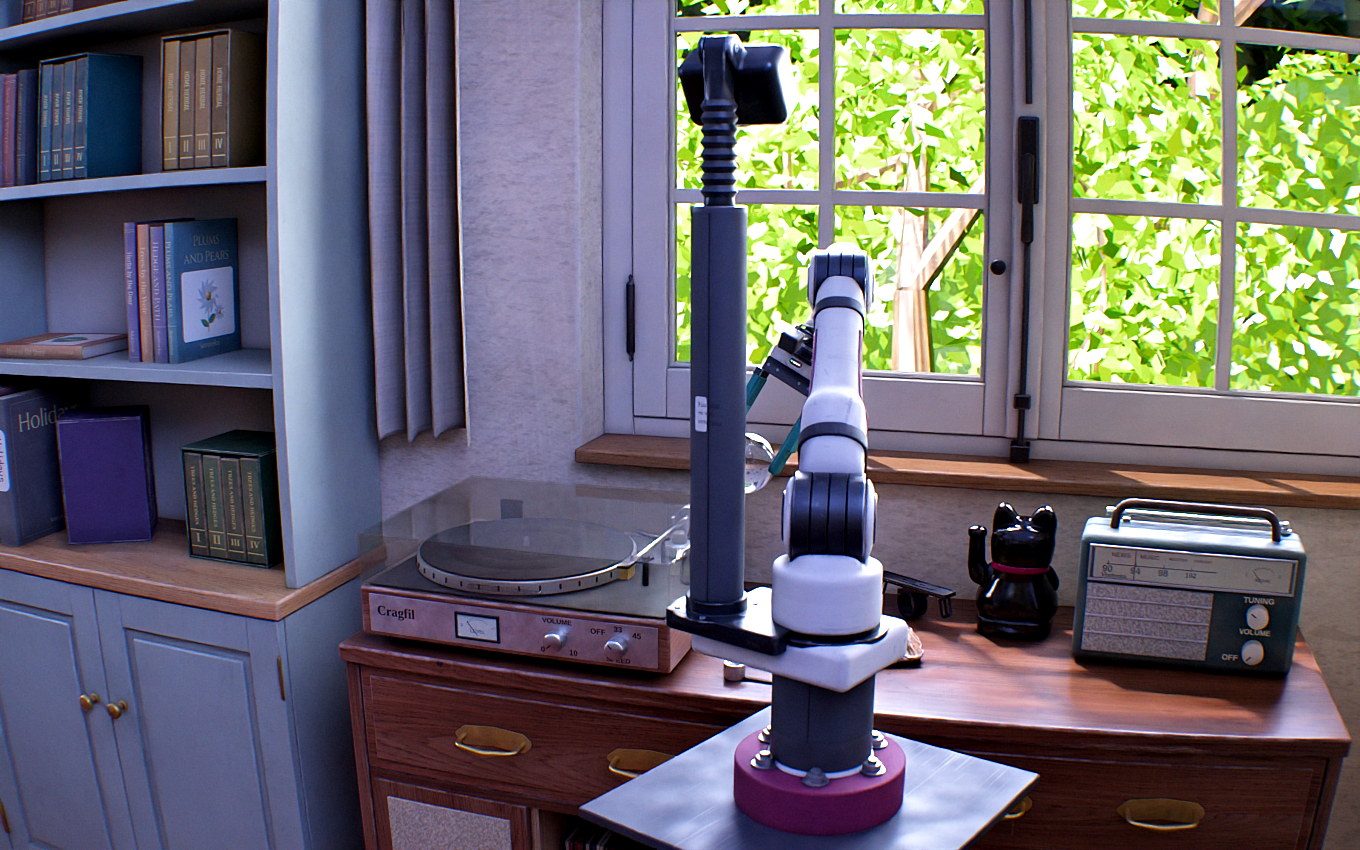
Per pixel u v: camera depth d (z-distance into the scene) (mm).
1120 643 1512
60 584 1920
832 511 1111
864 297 1304
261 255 2053
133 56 2008
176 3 1740
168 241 1875
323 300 1868
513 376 1979
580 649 1523
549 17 1861
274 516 1944
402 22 1832
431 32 1837
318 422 1874
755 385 1646
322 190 1842
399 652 1594
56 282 2212
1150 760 1335
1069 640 1623
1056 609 1636
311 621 1873
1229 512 1471
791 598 1128
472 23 1899
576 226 1907
